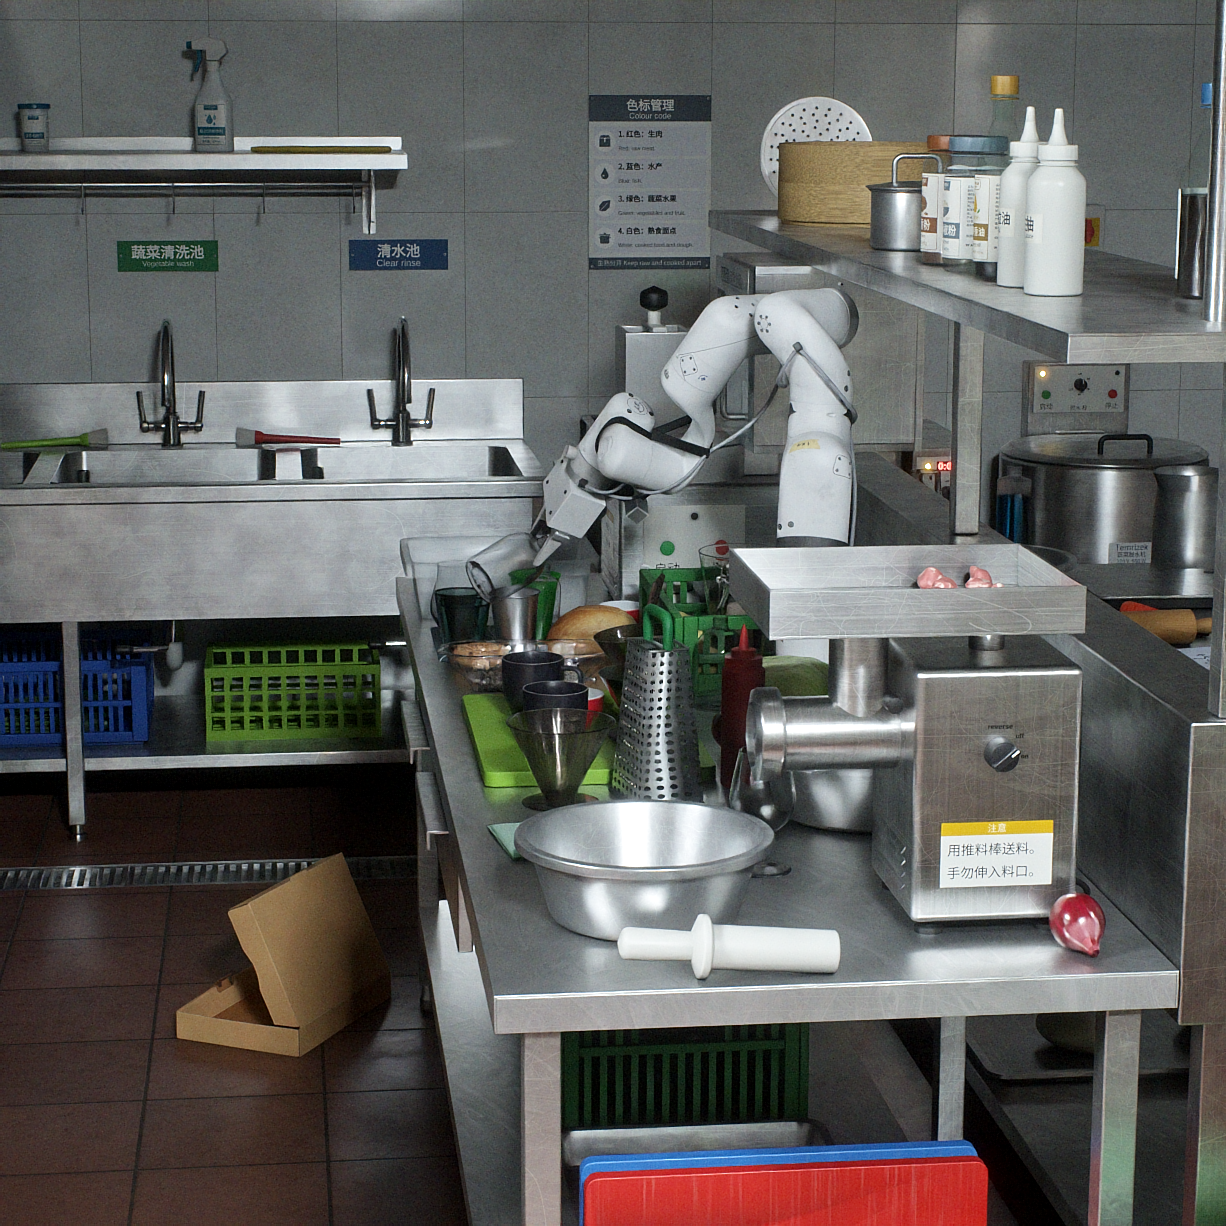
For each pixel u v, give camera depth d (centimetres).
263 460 664.6
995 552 310.7
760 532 461.6
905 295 339.2
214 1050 489.8
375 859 607.9
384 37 661.4
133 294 666.2
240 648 663.3
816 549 308.2
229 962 537.7
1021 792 292.2
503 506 616.9
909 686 291.9
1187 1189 292.4
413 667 436.4
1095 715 311.7
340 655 689.3
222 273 667.8
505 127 668.9
